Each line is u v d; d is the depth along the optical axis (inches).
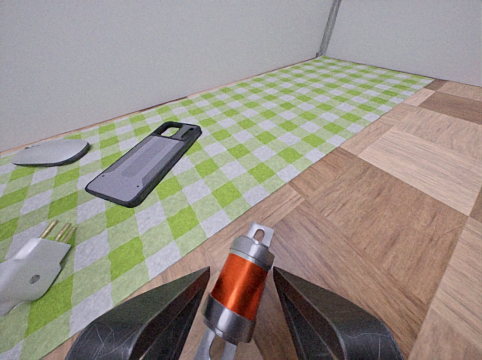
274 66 19.97
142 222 6.54
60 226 6.57
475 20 12.95
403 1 15.39
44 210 7.14
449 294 4.68
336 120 11.26
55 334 4.37
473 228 5.93
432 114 11.47
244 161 8.77
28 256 4.71
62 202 7.40
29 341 4.30
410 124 10.73
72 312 4.68
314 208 6.77
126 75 11.96
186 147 9.45
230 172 8.15
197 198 7.24
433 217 6.28
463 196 6.86
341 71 18.44
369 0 17.18
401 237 5.82
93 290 5.02
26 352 4.16
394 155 8.76
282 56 19.76
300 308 2.89
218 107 13.44
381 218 6.34
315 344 2.88
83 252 5.83
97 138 10.97
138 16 10.50
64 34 9.20
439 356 3.90
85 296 4.93
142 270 5.35
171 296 2.69
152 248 5.82
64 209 7.13
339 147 9.41
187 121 11.96
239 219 6.57
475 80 14.33
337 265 5.30
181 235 6.10
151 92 13.63
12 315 4.69
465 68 14.44
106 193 7.03
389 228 6.06
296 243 5.83
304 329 3.11
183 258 5.65
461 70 14.67
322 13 19.39
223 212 6.70
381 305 4.58
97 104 11.98
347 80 16.44
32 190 7.98
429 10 14.47
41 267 4.89
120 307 2.28
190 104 14.07
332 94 14.24
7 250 5.99
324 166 8.41
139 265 5.45
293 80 17.10
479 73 14.00
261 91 15.41
